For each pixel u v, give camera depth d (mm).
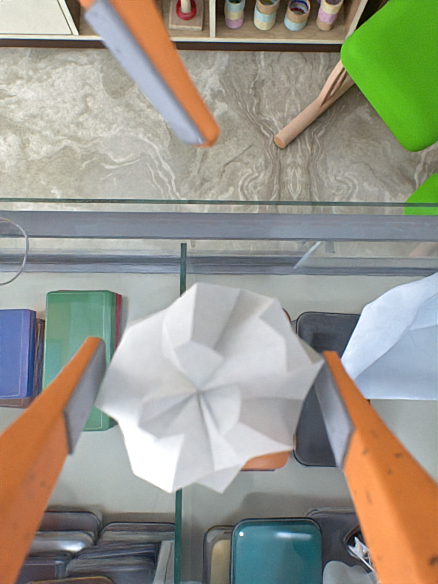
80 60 1471
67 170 1412
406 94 897
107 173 1413
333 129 1446
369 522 74
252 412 87
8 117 1437
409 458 76
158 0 1379
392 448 78
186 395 87
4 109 1441
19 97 1448
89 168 1414
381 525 69
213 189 1410
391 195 1415
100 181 1408
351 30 1344
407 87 895
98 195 1401
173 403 86
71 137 1429
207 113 79
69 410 84
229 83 1466
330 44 1448
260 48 1470
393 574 64
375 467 74
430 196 1100
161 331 100
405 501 68
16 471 68
